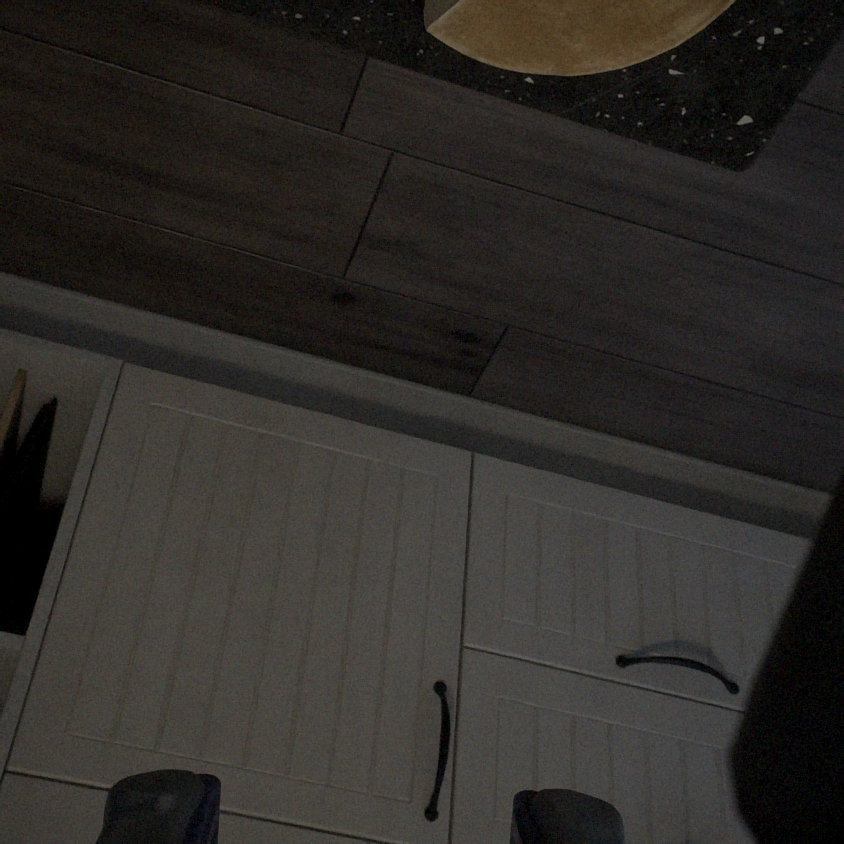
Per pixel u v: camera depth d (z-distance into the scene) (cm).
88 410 188.5
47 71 165.8
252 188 177.8
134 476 172.0
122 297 195.7
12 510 192.8
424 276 188.0
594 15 46.1
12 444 189.5
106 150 174.7
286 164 174.2
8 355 180.6
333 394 199.3
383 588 173.5
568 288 187.8
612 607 183.3
